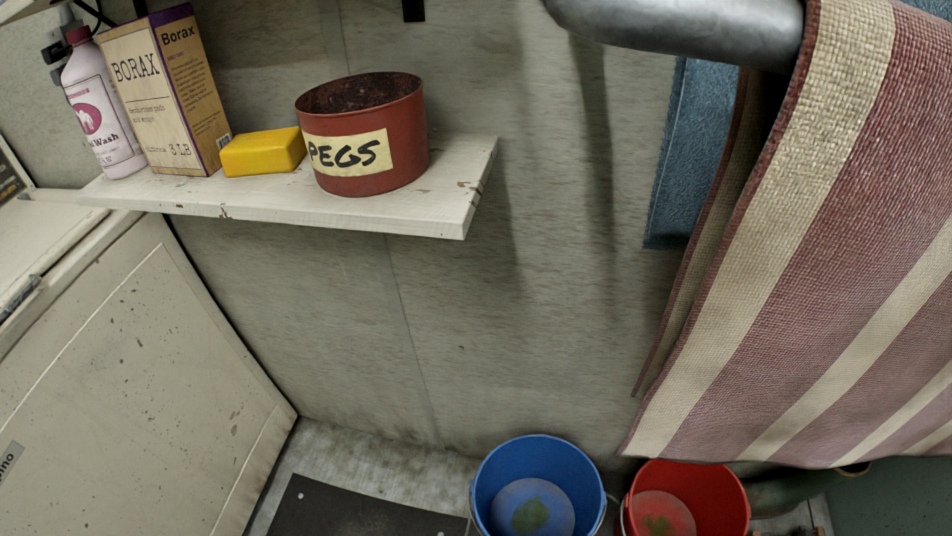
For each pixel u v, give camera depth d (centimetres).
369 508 100.5
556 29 37.5
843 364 22.2
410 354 81.2
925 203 13.6
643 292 59.2
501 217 54.6
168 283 67.8
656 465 90.2
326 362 91.9
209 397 79.9
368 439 118.0
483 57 40.7
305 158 43.7
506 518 98.7
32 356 39.1
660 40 13.3
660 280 57.0
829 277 17.5
